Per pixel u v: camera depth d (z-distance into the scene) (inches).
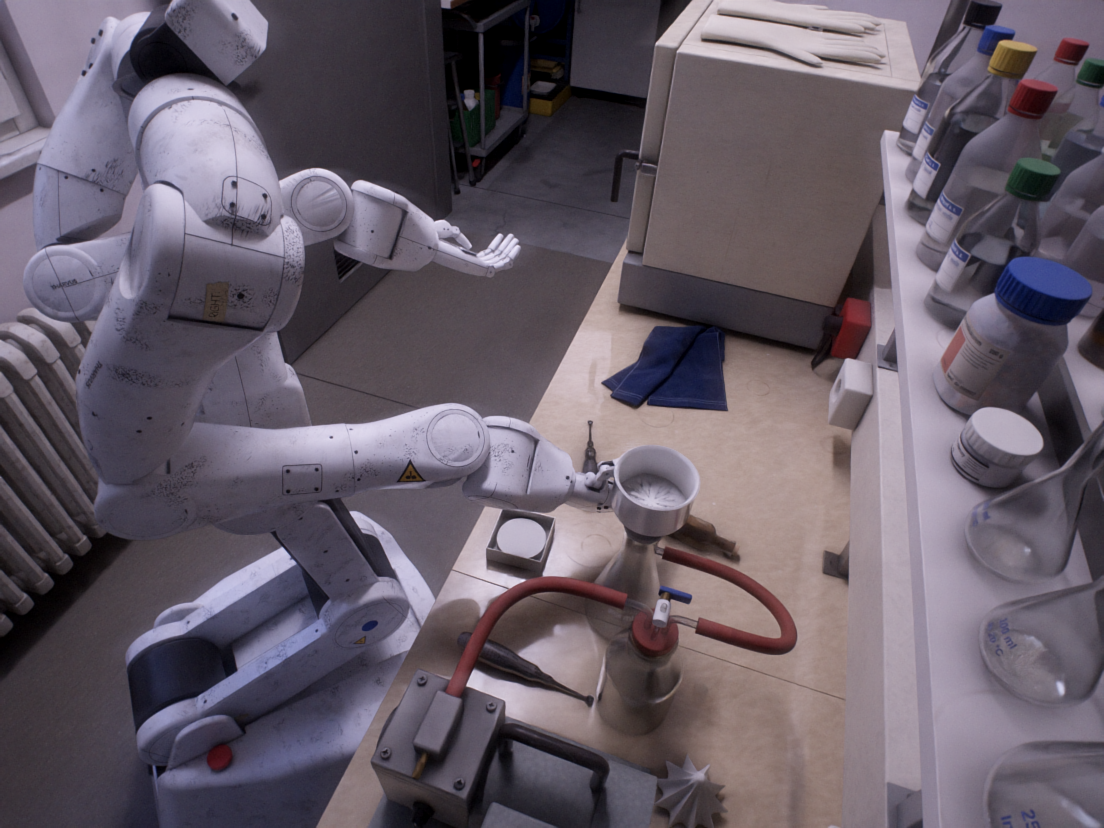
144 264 17.44
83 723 58.60
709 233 46.82
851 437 40.89
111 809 53.84
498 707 24.27
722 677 32.05
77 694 60.41
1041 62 79.64
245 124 20.47
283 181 30.74
